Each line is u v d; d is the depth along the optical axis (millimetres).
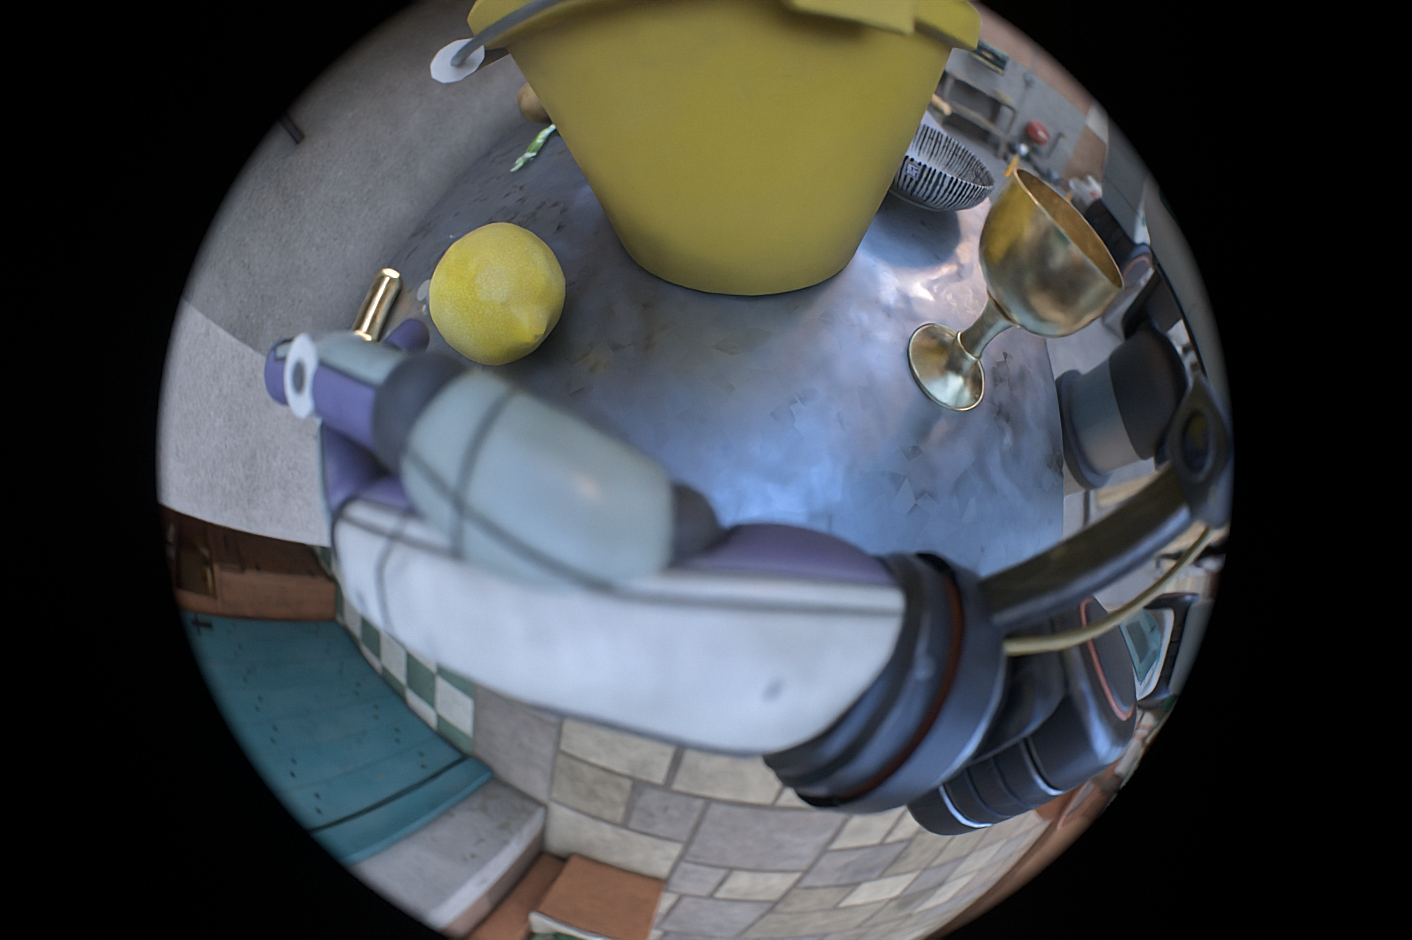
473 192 209
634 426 133
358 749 429
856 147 62
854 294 138
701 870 615
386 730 628
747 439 127
